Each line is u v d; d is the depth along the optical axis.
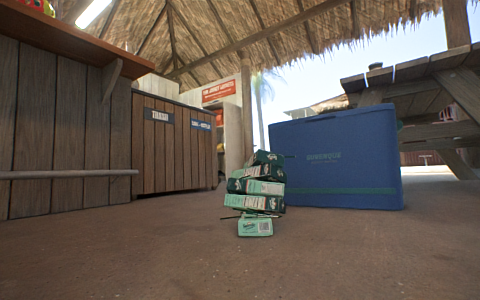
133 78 1.529
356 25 3.465
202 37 4.515
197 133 2.141
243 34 4.209
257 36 3.834
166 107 1.856
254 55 4.526
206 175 2.191
